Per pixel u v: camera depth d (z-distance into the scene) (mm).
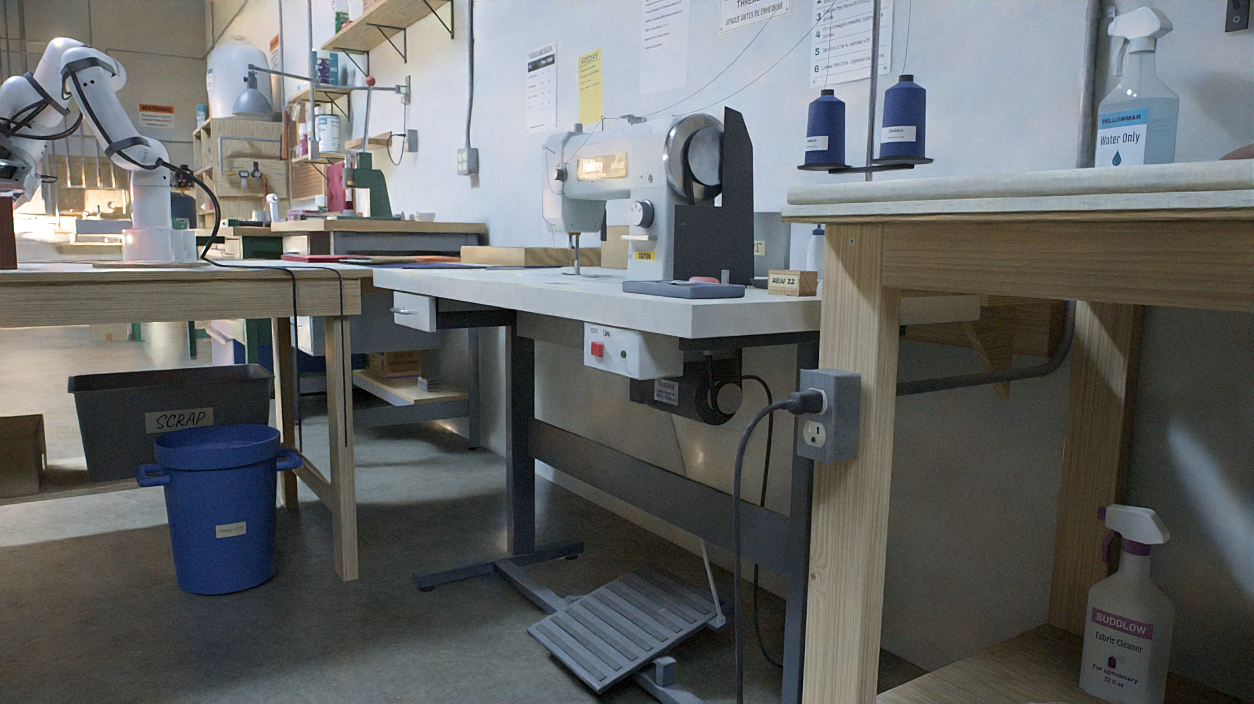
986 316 1367
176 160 9118
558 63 2733
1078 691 1180
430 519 2542
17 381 4810
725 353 1439
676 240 1316
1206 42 1186
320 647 1732
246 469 1951
